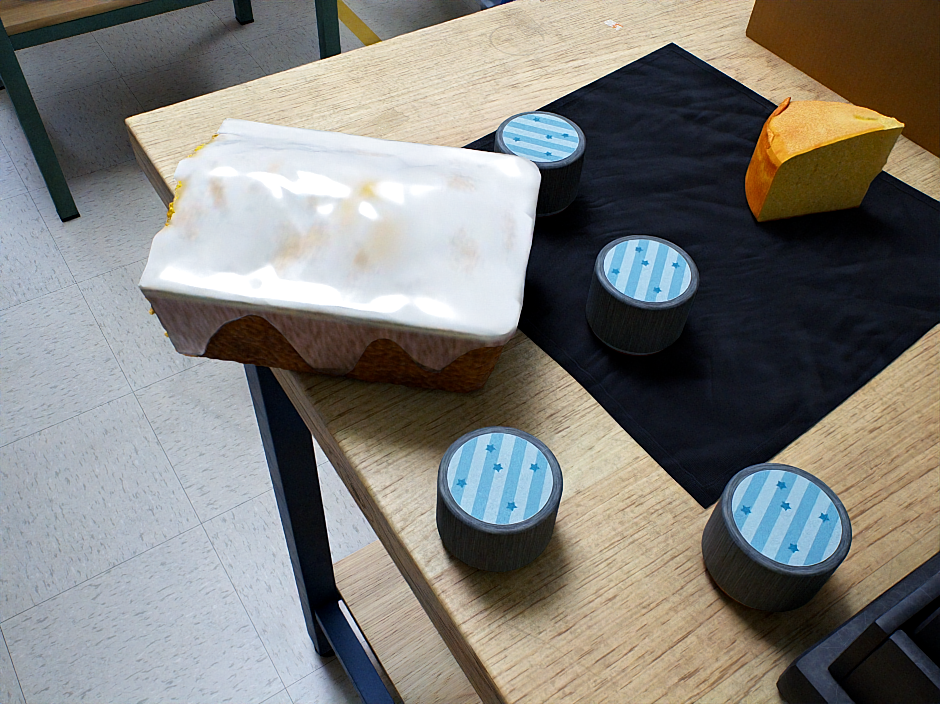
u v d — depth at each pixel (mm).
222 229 440
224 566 1377
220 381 1599
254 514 1436
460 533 396
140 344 1642
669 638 406
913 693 329
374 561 1178
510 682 389
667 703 387
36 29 1553
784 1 684
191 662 1284
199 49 2241
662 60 698
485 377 470
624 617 411
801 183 563
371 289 428
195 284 429
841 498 457
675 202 593
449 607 410
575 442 470
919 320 536
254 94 646
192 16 2332
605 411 484
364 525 1433
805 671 370
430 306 425
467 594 414
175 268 433
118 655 1285
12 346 1625
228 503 1446
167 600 1339
